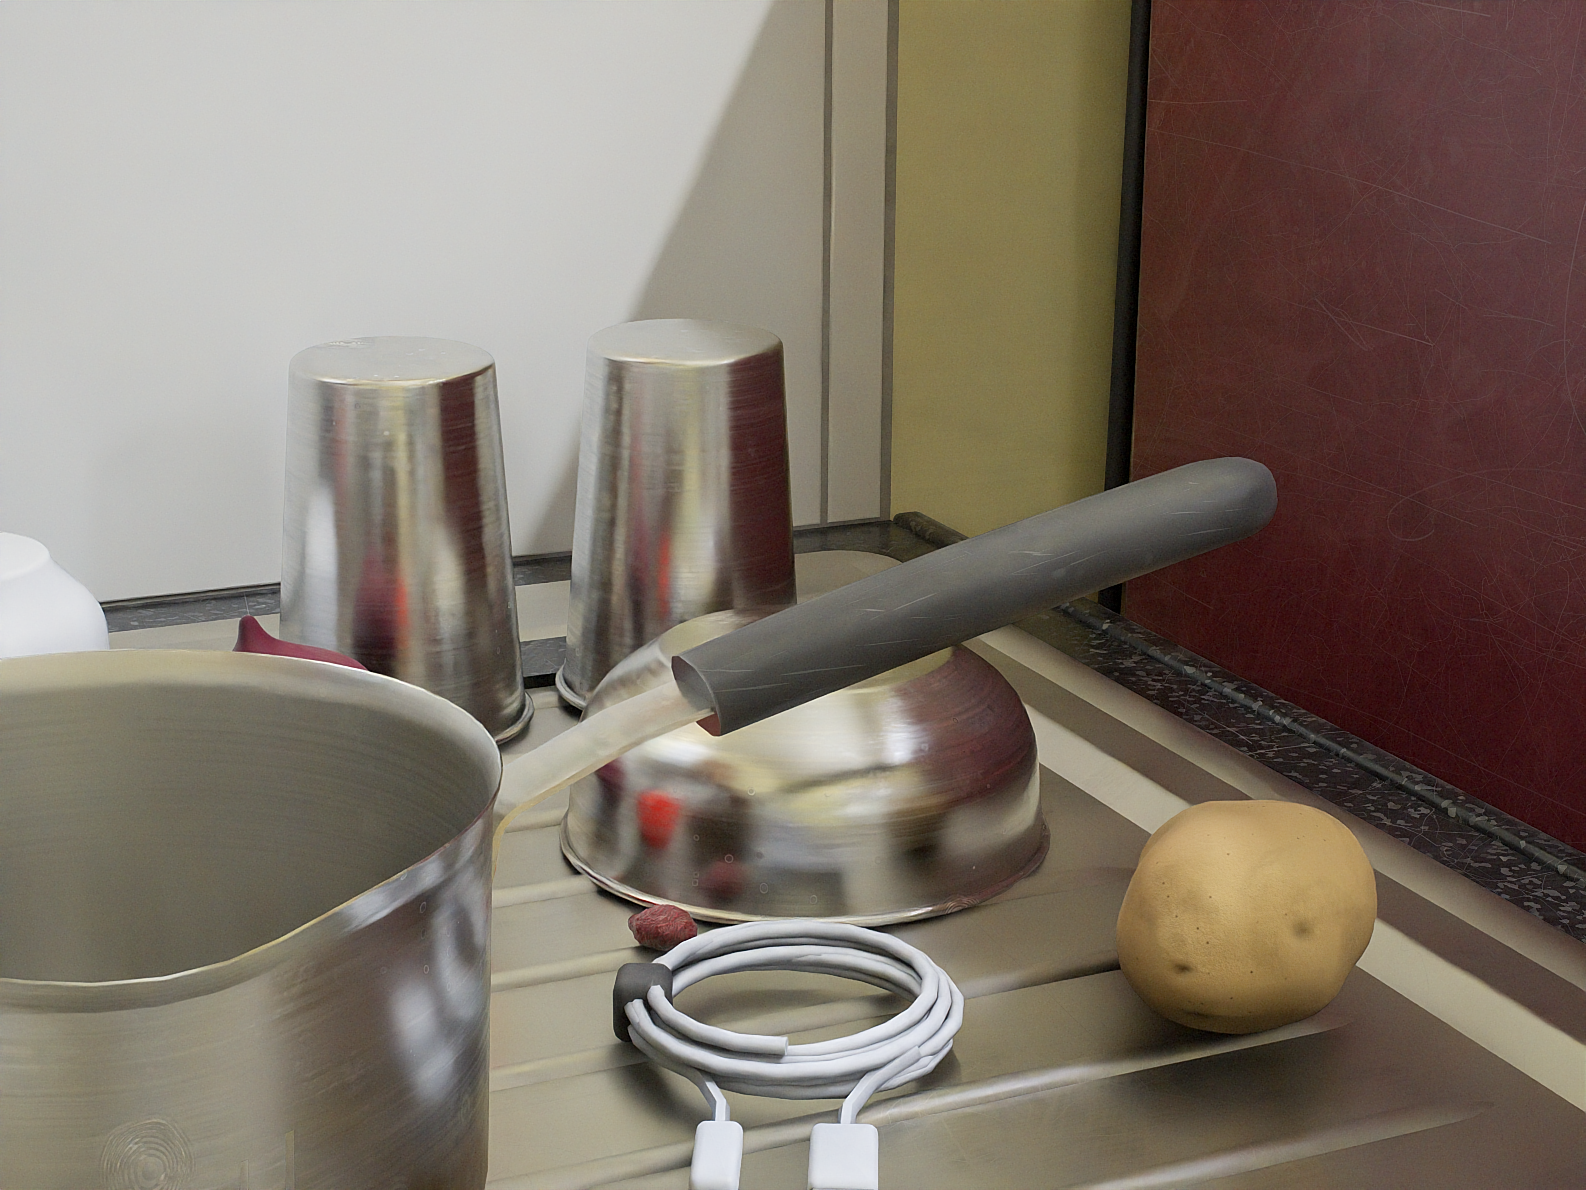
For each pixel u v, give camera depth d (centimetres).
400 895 42.4
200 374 84.2
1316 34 81.0
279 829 53.6
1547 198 72.1
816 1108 53.0
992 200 94.8
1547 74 71.6
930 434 96.2
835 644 50.5
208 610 84.7
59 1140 39.5
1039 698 75.9
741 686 49.9
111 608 84.8
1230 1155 50.6
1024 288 96.3
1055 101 94.8
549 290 88.4
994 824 62.9
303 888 53.8
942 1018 54.3
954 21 92.3
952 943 60.8
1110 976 59.1
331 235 84.8
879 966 57.1
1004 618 51.7
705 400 72.7
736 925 58.0
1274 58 83.1
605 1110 52.8
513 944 60.6
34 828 53.5
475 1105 46.5
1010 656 79.8
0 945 53.7
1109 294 97.9
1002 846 63.3
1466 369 76.1
